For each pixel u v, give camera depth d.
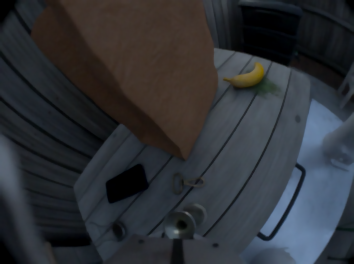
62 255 0.256
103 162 0.351
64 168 0.371
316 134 0.325
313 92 0.747
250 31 0.573
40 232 0.260
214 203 0.210
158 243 0.080
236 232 0.167
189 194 0.234
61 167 0.357
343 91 0.569
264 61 0.366
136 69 0.096
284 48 0.494
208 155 0.265
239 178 0.219
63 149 0.346
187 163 0.270
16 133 0.162
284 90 0.279
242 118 0.299
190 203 0.224
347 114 0.475
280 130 0.234
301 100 0.244
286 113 0.246
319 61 0.854
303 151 0.326
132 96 0.102
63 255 0.261
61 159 0.349
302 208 0.236
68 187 0.410
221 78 0.376
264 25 0.471
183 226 0.142
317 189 0.237
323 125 0.322
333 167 0.232
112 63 0.075
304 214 0.221
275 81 0.305
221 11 0.569
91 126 0.417
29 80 0.157
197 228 0.193
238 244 0.153
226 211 0.198
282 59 0.564
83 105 0.355
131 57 0.087
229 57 0.434
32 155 0.233
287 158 0.199
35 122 0.221
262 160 0.220
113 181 0.292
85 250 0.432
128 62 0.087
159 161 0.293
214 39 0.682
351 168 0.171
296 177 0.298
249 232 0.159
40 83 0.195
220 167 0.243
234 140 0.262
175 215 0.135
